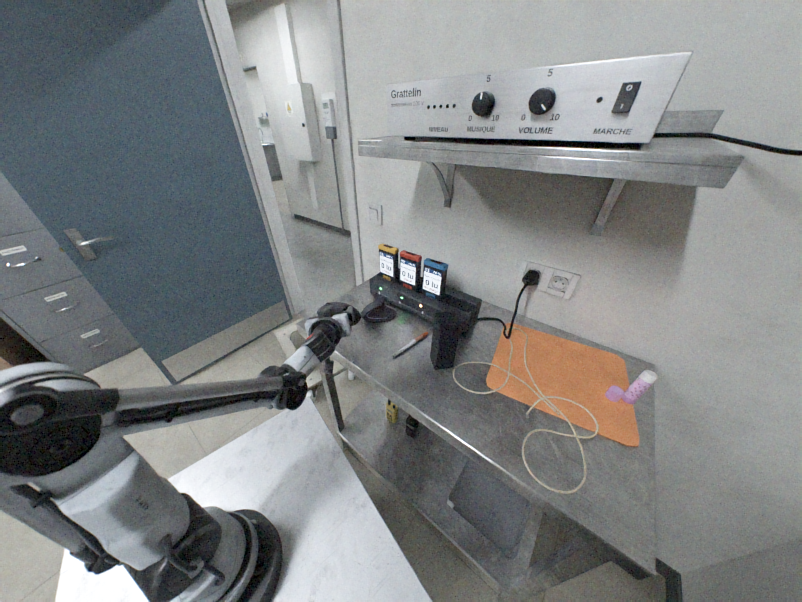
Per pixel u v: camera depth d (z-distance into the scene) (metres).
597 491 0.455
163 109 1.215
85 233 1.177
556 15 0.513
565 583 0.963
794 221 0.445
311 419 0.663
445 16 0.626
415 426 1.153
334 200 3.688
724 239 0.506
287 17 2.745
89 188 1.137
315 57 2.806
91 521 0.220
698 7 0.412
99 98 1.066
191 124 1.308
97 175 1.140
